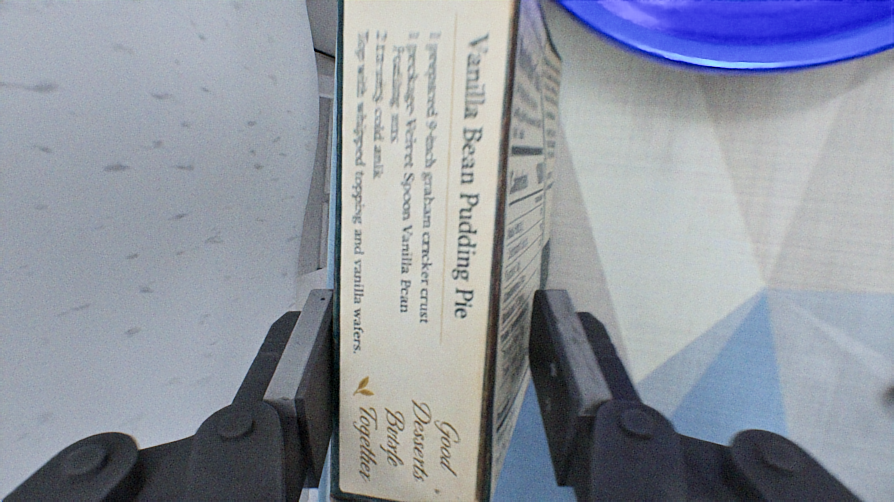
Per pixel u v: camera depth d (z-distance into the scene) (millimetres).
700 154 155
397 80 87
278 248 189
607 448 72
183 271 147
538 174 122
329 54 716
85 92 107
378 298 96
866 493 155
